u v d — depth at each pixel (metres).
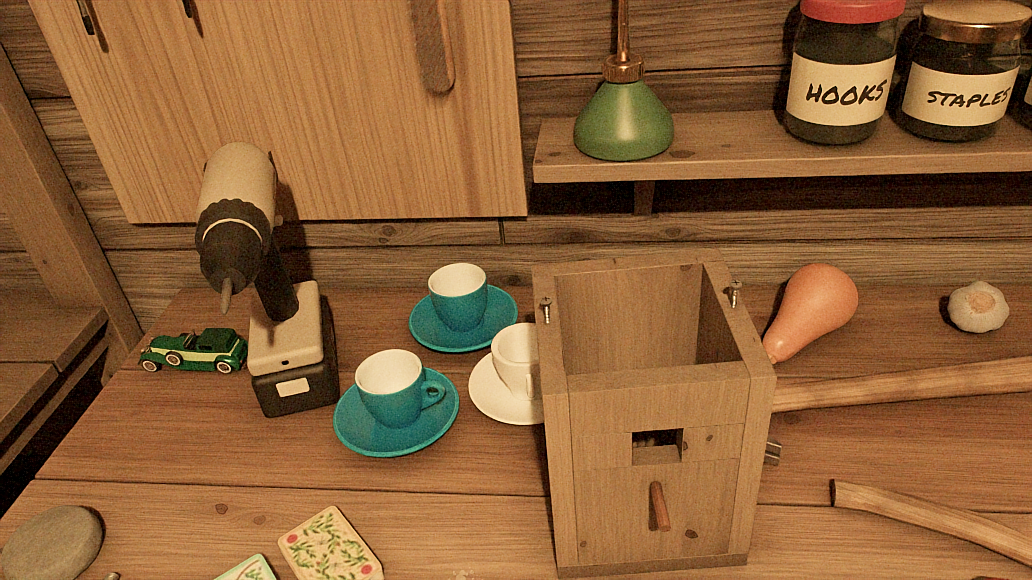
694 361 0.602
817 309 0.718
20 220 0.844
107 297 0.914
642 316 0.573
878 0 0.569
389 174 0.783
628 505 0.512
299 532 0.599
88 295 0.902
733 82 0.706
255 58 0.723
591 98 0.671
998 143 0.622
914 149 0.626
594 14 0.684
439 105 0.731
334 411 0.702
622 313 0.571
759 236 0.801
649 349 0.593
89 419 0.749
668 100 0.723
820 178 0.754
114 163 0.813
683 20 0.678
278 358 0.688
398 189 0.793
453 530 0.605
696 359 0.596
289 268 0.899
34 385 0.803
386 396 0.649
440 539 0.599
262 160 0.652
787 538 0.573
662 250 0.825
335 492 0.647
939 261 0.795
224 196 0.580
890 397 0.659
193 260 0.908
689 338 0.587
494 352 0.681
